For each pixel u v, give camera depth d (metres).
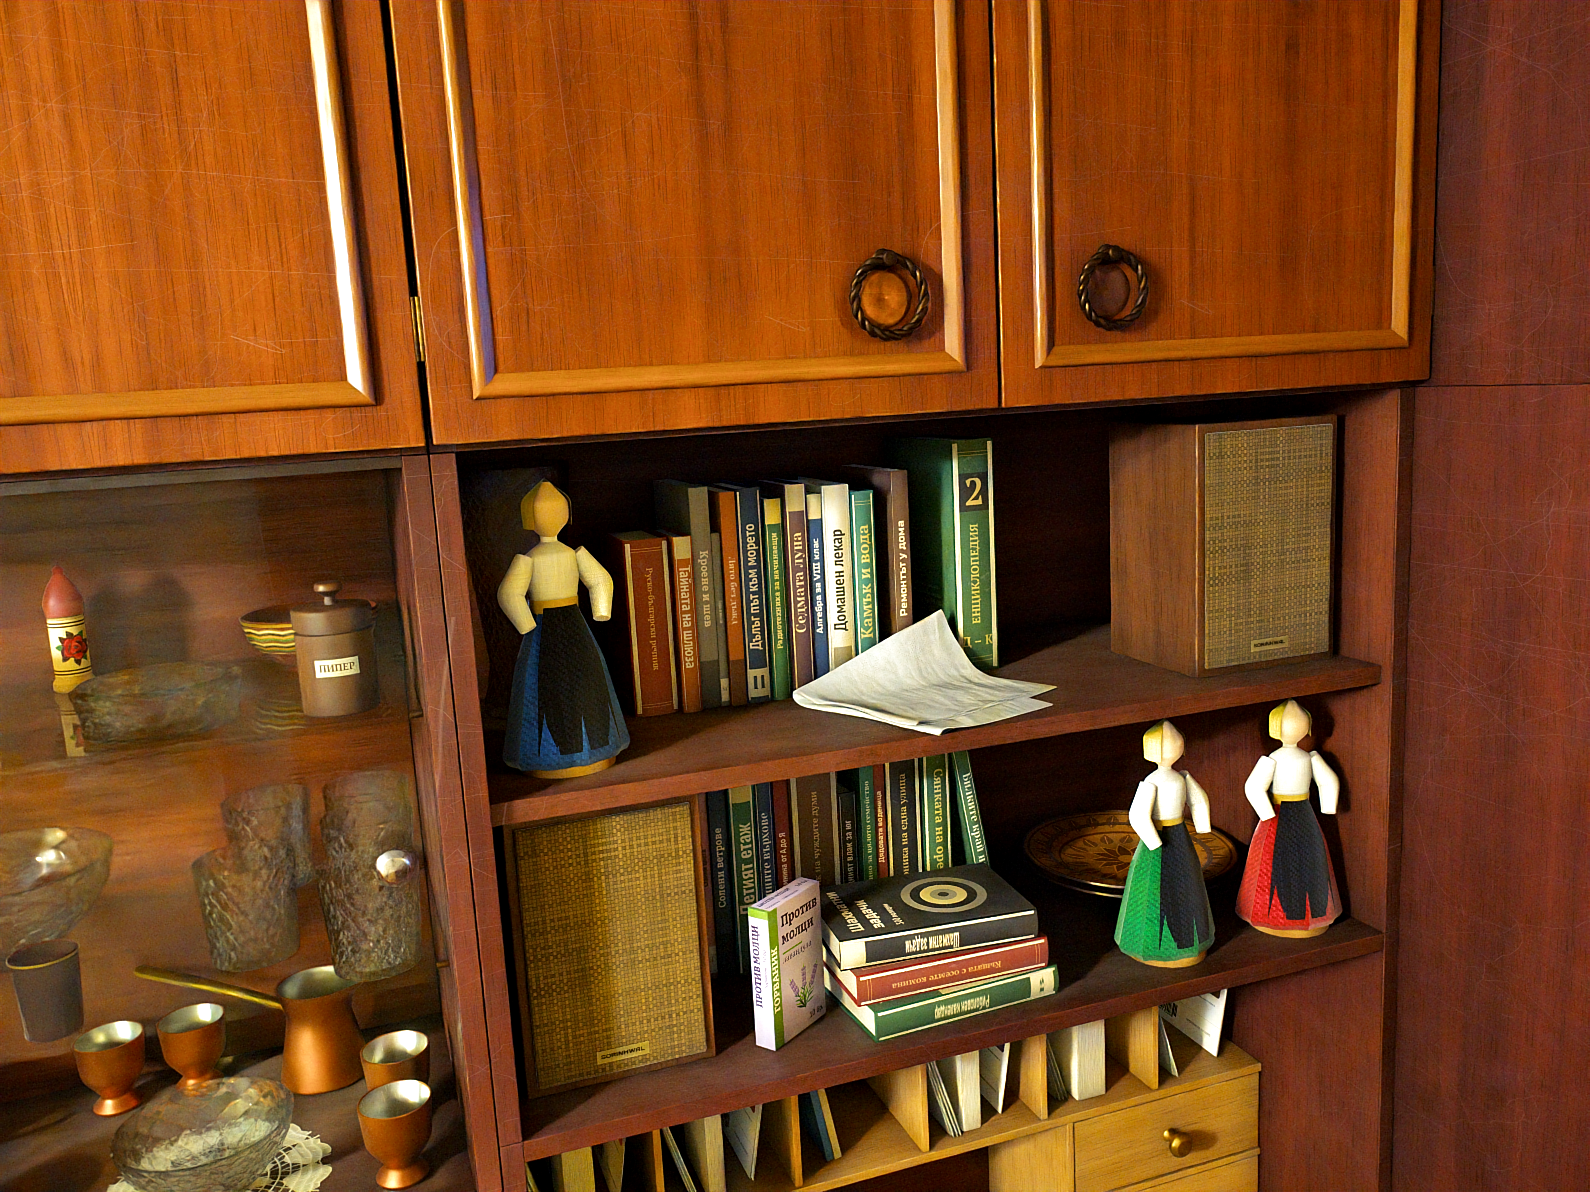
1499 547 1.141
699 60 0.922
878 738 1.102
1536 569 1.108
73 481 0.846
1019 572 1.516
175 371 0.837
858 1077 1.112
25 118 0.789
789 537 1.229
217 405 0.842
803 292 0.973
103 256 0.814
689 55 0.919
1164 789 1.239
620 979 1.083
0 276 0.796
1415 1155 1.315
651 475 1.350
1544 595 1.103
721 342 0.957
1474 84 1.114
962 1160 1.610
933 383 1.020
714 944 1.271
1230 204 1.088
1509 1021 1.186
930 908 1.197
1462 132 1.130
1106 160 1.043
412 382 0.887
